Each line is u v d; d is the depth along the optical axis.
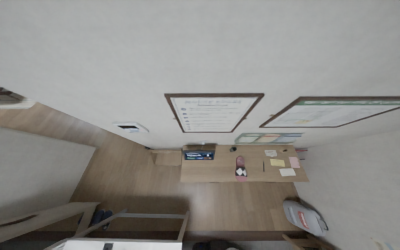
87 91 0.384
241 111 0.503
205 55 0.263
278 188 1.671
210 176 1.067
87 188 1.674
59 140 1.434
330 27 0.211
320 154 1.285
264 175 1.071
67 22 0.203
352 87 0.368
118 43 0.237
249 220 1.478
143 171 1.798
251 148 1.213
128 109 0.501
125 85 0.357
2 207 1.027
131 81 0.340
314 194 1.355
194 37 0.227
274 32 0.219
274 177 1.062
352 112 0.515
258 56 0.265
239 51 0.254
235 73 0.313
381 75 0.321
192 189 1.665
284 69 0.300
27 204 1.175
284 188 1.671
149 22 0.203
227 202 1.581
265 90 0.381
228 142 1.136
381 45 0.242
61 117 2.362
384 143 0.837
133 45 0.241
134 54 0.260
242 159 1.124
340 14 0.193
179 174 1.774
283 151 1.173
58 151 1.432
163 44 0.239
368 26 0.210
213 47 0.246
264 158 1.156
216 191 1.652
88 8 0.185
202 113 0.520
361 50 0.253
